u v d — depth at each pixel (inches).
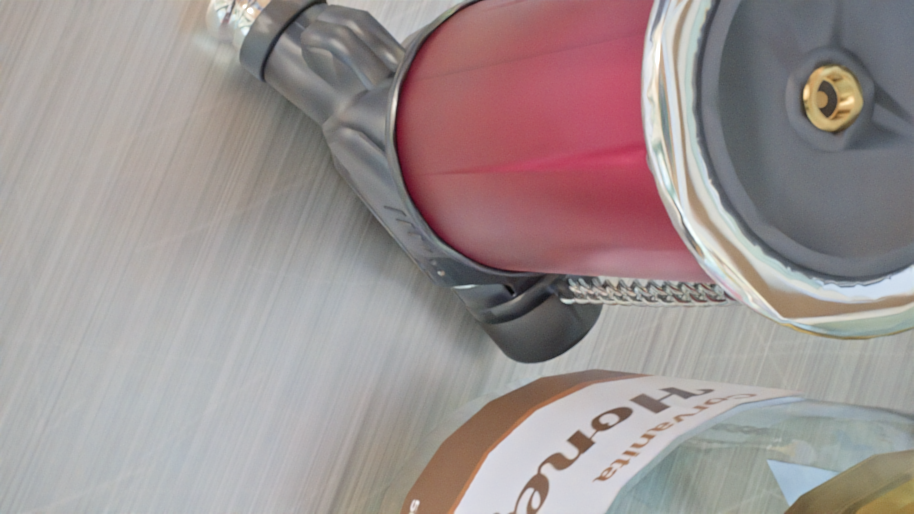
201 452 10.75
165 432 10.66
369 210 11.25
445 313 11.45
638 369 12.04
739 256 6.06
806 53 6.44
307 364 11.04
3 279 10.29
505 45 7.63
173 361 10.69
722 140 6.08
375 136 9.43
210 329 10.79
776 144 6.39
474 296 10.71
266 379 10.93
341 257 11.16
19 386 10.31
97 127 10.54
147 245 10.64
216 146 10.84
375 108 9.50
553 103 7.01
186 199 10.75
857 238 6.57
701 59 6.03
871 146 6.59
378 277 11.26
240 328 10.87
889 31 6.62
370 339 11.23
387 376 11.27
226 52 10.88
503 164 7.55
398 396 11.30
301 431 11.02
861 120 6.55
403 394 11.31
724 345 12.34
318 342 11.08
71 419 10.43
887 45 6.61
